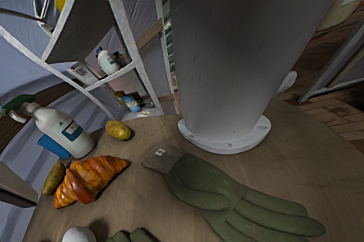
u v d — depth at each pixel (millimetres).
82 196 157
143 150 123
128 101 297
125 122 160
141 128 125
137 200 123
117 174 155
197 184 54
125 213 132
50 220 260
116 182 153
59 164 253
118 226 136
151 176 112
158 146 94
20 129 316
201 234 58
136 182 128
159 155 95
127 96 250
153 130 104
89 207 182
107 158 134
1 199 54
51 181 259
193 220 67
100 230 155
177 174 76
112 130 148
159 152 93
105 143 195
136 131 135
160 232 95
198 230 61
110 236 141
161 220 97
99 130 229
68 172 146
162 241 92
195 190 55
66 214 222
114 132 147
